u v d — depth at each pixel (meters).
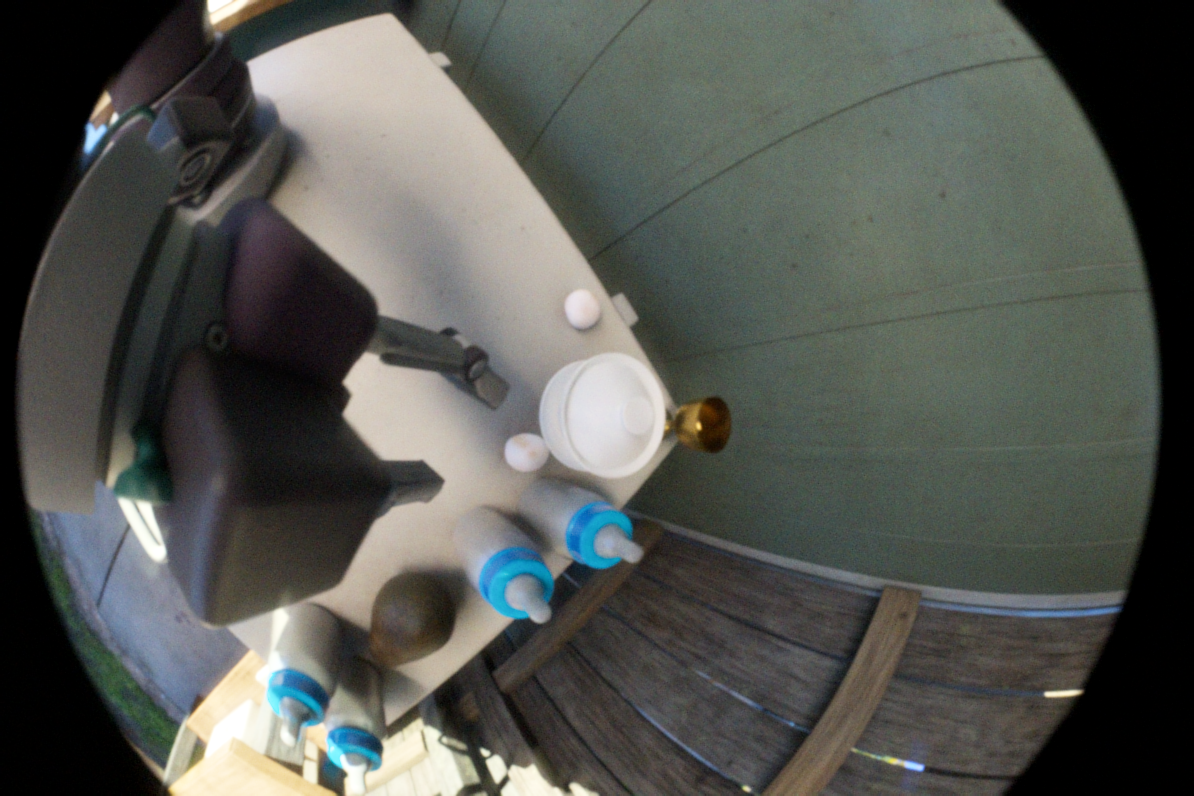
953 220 0.123
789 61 0.135
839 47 0.097
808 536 0.496
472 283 0.267
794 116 0.170
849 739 0.204
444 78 0.241
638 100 0.248
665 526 0.958
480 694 0.655
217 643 0.425
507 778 0.416
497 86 0.326
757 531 0.610
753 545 0.657
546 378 0.300
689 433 0.274
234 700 0.293
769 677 0.423
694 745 0.371
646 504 0.944
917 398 0.233
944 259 0.148
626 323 0.354
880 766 0.130
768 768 0.256
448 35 0.279
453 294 0.258
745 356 0.386
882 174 0.151
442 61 0.249
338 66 0.169
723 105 0.204
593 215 0.405
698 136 0.243
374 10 0.197
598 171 0.349
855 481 0.355
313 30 0.154
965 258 0.130
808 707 0.321
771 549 0.612
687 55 0.182
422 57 0.223
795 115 0.169
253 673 0.387
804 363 0.327
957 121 0.068
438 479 0.128
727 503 0.628
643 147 0.289
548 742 0.497
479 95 0.356
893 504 0.317
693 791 0.278
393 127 0.220
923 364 0.212
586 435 0.241
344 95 0.184
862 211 0.185
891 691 0.236
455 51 0.302
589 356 0.325
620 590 0.861
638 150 0.295
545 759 0.440
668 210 0.328
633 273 0.430
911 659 0.255
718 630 0.587
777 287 0.298
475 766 0.463
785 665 0.425
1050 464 0.095
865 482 0.341
